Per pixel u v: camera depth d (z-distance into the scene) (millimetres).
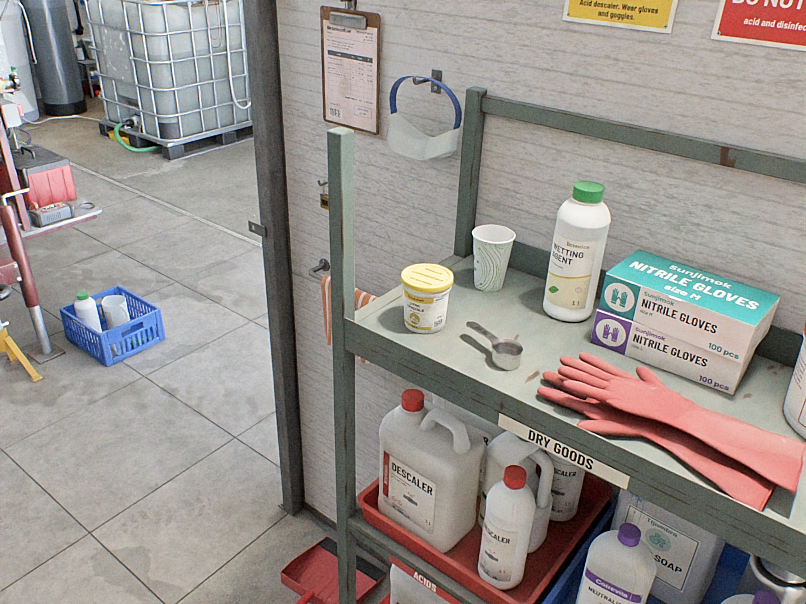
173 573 2091
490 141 1312
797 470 841
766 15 950
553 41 1159
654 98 1090
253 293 3583
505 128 1280
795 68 955
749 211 1065
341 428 1281
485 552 1232
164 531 2228
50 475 2427
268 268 1840
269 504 2339
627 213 1193
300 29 1508
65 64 6128
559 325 1198
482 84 1275
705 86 1037
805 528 817
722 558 1308
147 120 5326
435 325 1155
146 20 4864
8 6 5592
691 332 1032
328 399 1989
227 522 2267
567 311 1194
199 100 5336
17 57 5802
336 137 1001
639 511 1201
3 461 2480
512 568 1224
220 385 2901
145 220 4347
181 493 2371
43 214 2942
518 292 1296
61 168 3129
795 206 1022
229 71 5398
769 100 990
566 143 1215
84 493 2359
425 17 1297
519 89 1232
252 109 1634
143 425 2669
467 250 1415
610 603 1110
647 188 1153
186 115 5305
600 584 1105
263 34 1533
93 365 2999
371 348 1139
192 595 2027
